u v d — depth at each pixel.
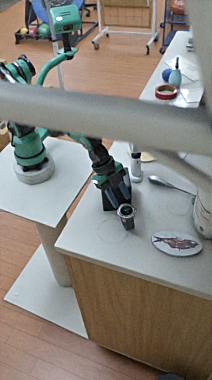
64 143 1.229
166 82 1.391
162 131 0.204
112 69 3.440
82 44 4.009
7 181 1.096
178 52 1.606
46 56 3.819
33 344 1.460
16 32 4.094
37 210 0.990
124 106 0.214
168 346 1.040
